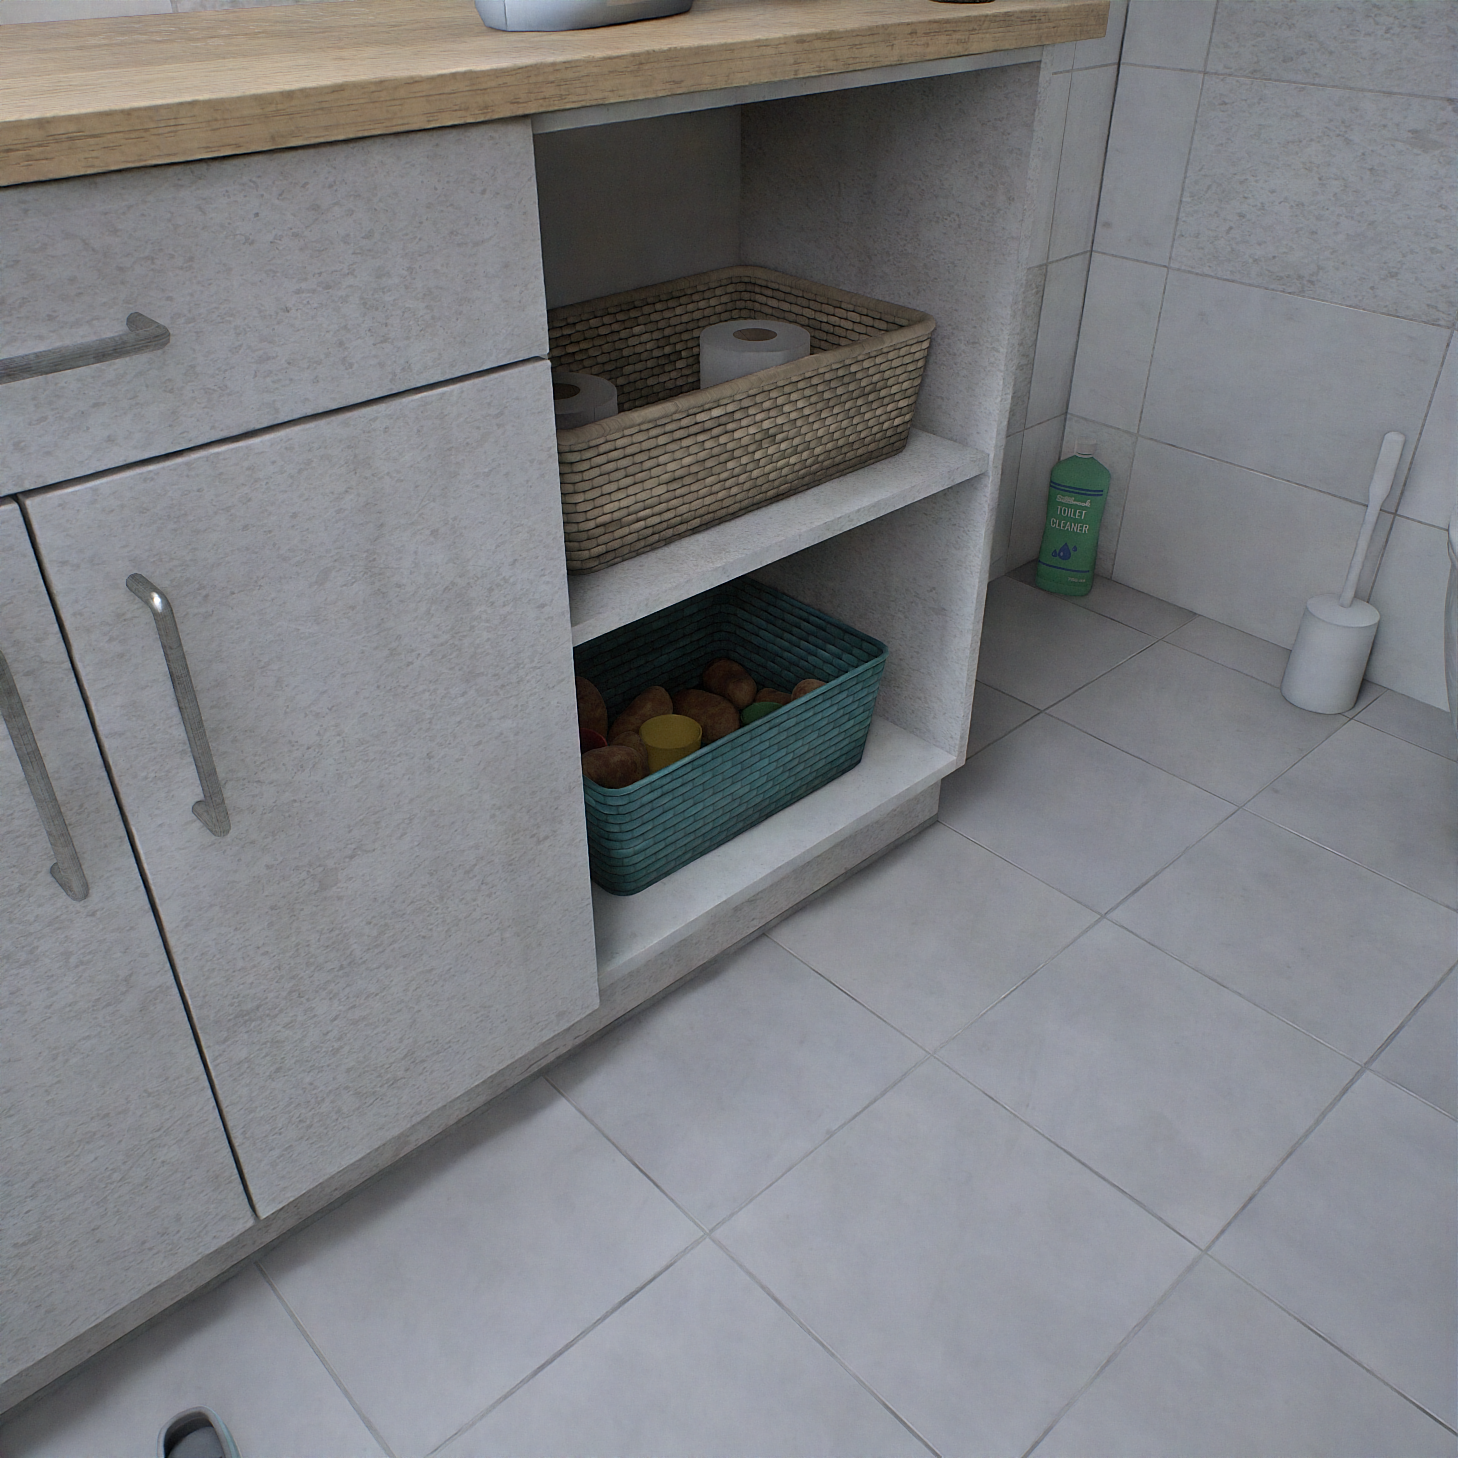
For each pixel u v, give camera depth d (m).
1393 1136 1.207
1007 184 1.174
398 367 0.789
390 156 0.731
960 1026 1.321
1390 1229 1.125
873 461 1.273
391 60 0.746
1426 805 1.629
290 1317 1.058
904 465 1.279
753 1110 1.233
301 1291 1.077
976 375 1.280
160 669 0.765
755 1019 1.329
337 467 0.789
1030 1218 1.134
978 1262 1.099
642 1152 1.193
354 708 0.872
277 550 0.784
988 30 0.989
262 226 0.699
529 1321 1.054
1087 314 1.981
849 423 1.216
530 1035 1.149
